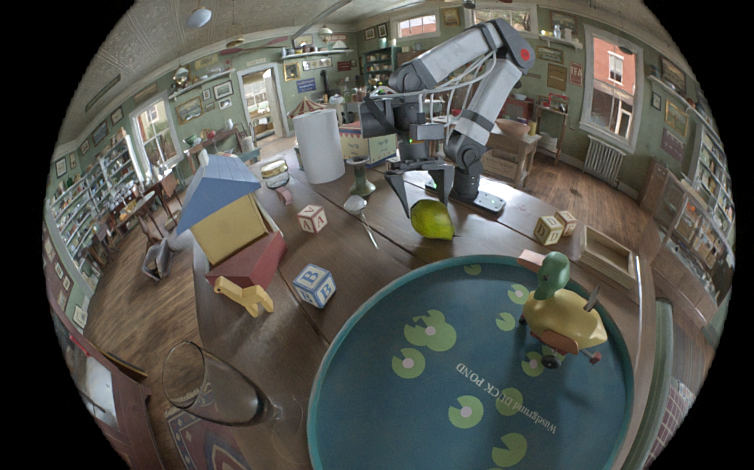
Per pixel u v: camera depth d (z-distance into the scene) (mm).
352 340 251
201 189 240
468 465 121
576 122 2333
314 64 4334
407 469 127
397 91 327
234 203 304
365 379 212
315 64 4352
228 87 3210
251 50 3039
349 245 395
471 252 361
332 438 156
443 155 2304
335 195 547
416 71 288
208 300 300
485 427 153
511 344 224
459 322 260
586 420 112
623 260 283
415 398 191
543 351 206
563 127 2232
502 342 229
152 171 1647
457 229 411
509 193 512
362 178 509
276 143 4618
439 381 204
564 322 163
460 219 435
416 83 298
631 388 99
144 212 1521
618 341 168
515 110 2799
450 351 231
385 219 450
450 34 2972
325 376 214
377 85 5132
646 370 107
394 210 474
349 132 628
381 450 146
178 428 415
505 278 306
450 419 168
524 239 375
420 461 133
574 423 117
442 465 127
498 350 222
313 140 529
